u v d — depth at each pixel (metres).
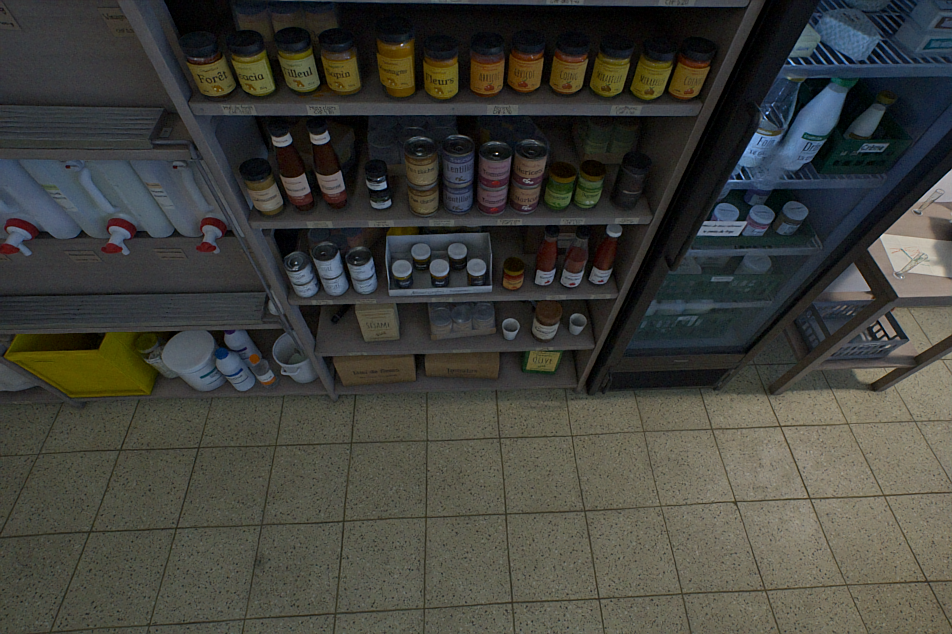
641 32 1.116
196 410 1.978
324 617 1.596
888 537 1.799
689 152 1.058
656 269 1.330
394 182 1.255
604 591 1.667
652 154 1.226
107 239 1.356
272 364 2.012
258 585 1.640
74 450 1.871
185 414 1.967
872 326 1.991
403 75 0.890
